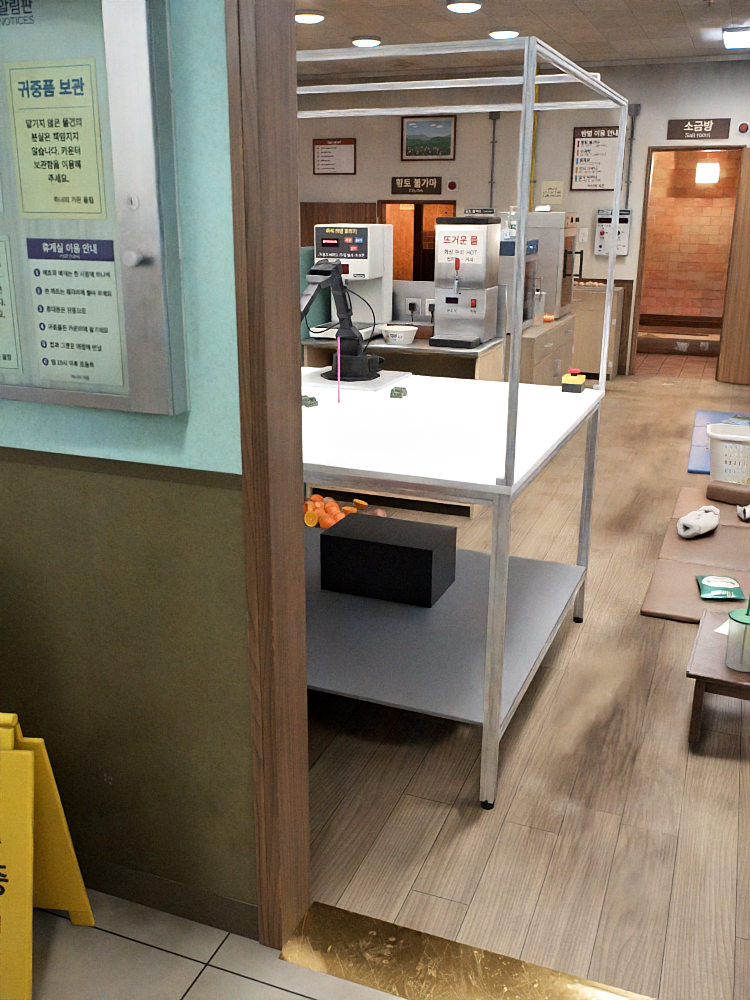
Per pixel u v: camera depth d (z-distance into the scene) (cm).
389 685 260.8
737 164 1018.7
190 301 164.5
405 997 186.7
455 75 855.2
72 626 195.8
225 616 180.4
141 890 209.8
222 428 169.3
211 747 190.9
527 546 433.9
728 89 779.1
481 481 221.0
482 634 292.0
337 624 298.5
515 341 207.7
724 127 786.7
